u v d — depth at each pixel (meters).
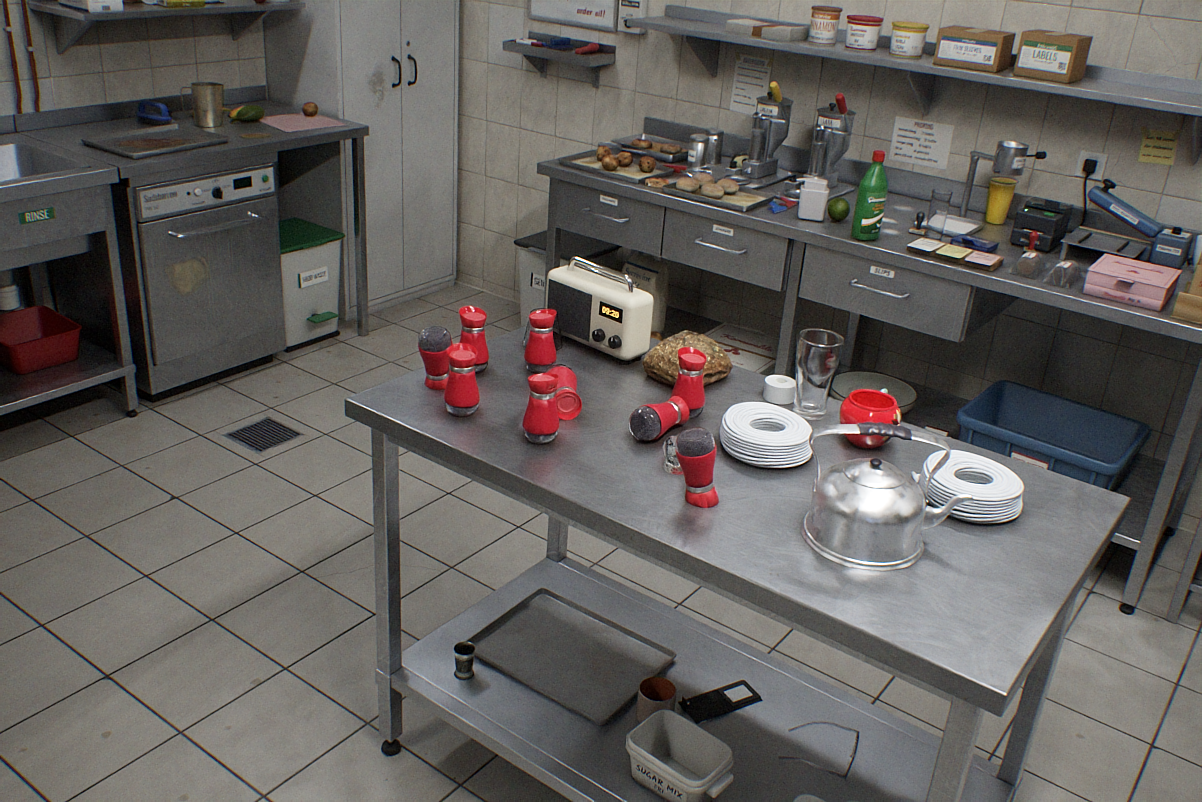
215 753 2.479
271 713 2.606
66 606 2.920
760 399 2.248
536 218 4.969
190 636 2.841
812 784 2.185
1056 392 3.791
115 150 3.671
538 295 4.624
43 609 2.902
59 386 3.646
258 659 2.777
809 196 3.460
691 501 1.847
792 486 1.928
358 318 4.679
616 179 3.817
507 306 5.145
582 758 2.208
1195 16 3.205
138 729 2.531
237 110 4.204
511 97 4.840
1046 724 2.749
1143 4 3.275
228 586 3.046
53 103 3.961
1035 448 3.306
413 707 2.656
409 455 3.787
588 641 2.544
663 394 2.239
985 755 2.635
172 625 2.877
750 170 3.889
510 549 3.302
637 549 1.780
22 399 3.544
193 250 3.871
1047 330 3.744
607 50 4.457
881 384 3.926
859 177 3.955
